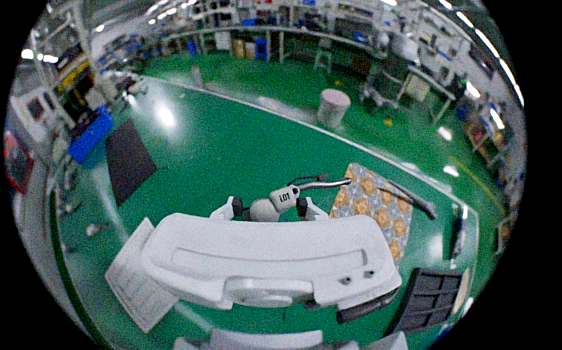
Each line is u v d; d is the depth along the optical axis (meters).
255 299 0.056
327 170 0.380
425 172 1.137
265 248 0.091
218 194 0.345
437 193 0.280
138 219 0.283
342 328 0.118
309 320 0.150
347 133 1.546
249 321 0.155
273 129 0.479
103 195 0.308
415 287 0.114
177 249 0.083
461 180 0.914
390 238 0.240
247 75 2.472
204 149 0.434
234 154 0.420
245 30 5.614
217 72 2.653
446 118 1.920
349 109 1.831
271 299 0.055
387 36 1.031
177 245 0.084
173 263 0.070
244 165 0.397
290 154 0.416
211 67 2.875
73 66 0.300
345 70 2.759
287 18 4.093
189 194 0.342
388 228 0.258
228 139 0.456
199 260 0.078
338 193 0.335
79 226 0.202
